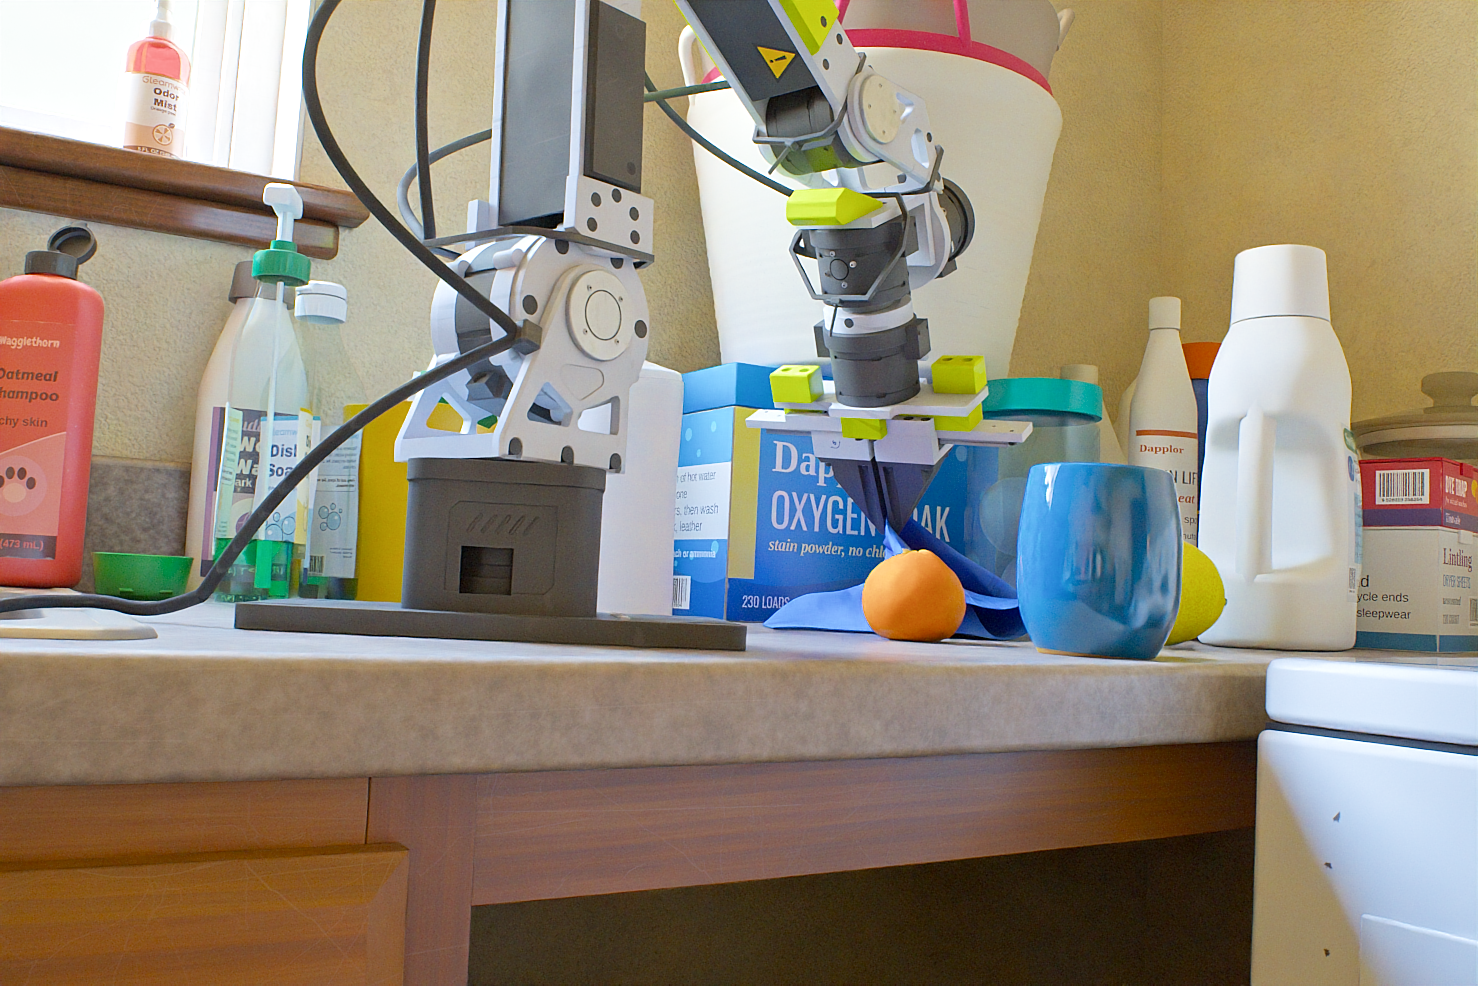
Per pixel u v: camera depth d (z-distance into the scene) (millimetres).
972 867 1337
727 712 448
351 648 413
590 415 790
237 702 362
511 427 528
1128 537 594
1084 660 572
